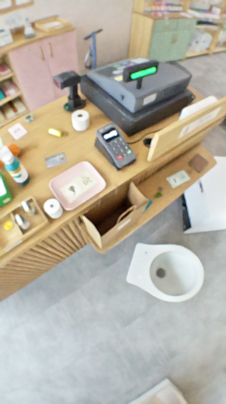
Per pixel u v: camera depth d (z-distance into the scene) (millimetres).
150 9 1810
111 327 1270
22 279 1090
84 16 1667
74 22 1677
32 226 635
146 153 780
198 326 1271
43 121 839
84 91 880
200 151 1102
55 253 1091
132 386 1067
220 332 1241
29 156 757
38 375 1069
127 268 1459
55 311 1300
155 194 972
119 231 798
